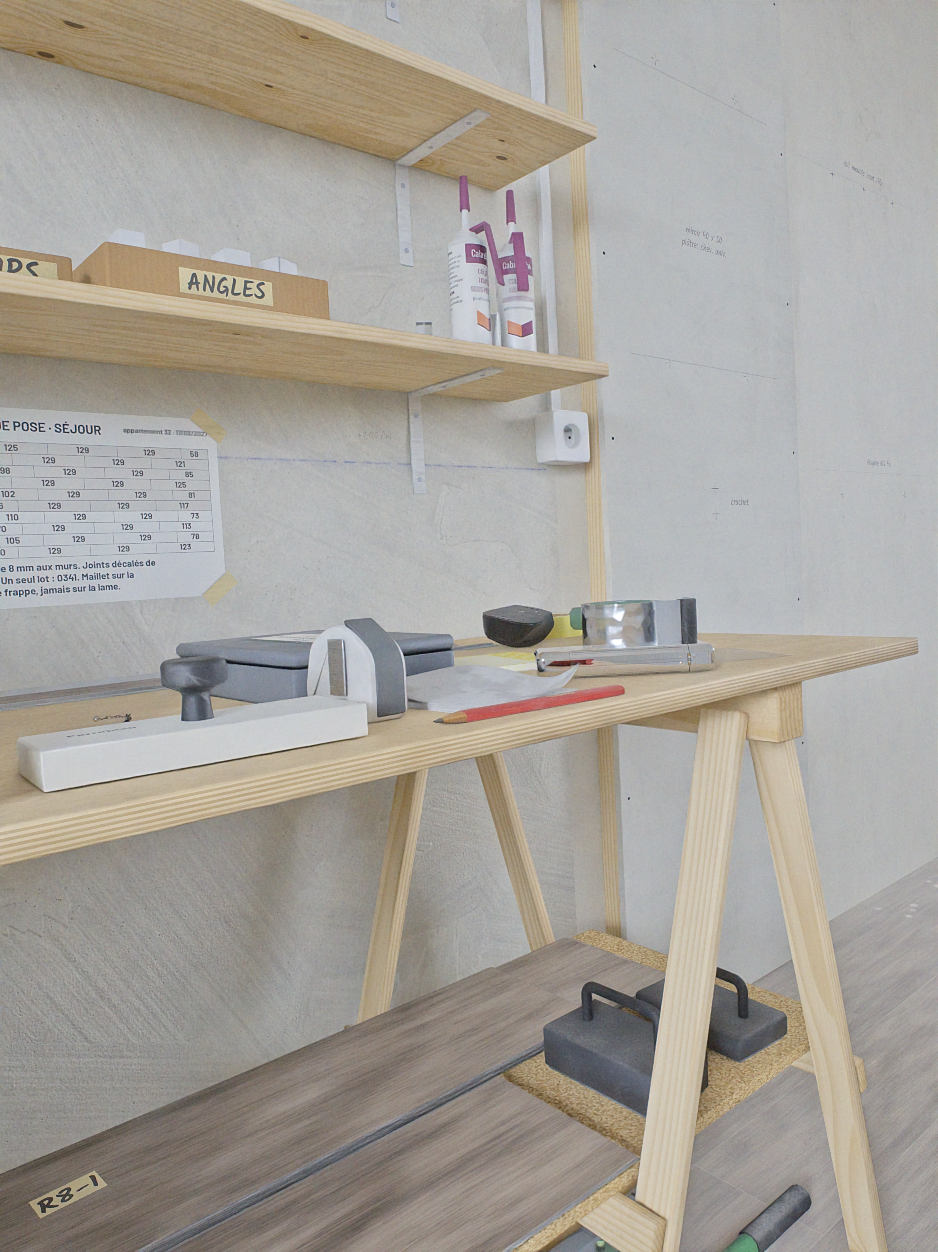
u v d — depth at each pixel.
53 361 0.971
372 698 0.616
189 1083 1.080
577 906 1.517
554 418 1.407
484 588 1.374
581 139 1.217
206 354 0.996
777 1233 1.092
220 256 0.937
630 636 1.024
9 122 0.937
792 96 1.924
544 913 1.324
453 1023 1.086
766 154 1.773
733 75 1.699
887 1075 1.441
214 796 0.462
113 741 0.475
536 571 1.444
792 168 1.925
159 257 0.858
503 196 1.388
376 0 1.232
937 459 2.407
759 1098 1.403
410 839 1.164
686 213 1.608
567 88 1.469
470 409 1.351
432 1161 0.830
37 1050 0.968
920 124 2.330
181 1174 0.828
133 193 1.023
